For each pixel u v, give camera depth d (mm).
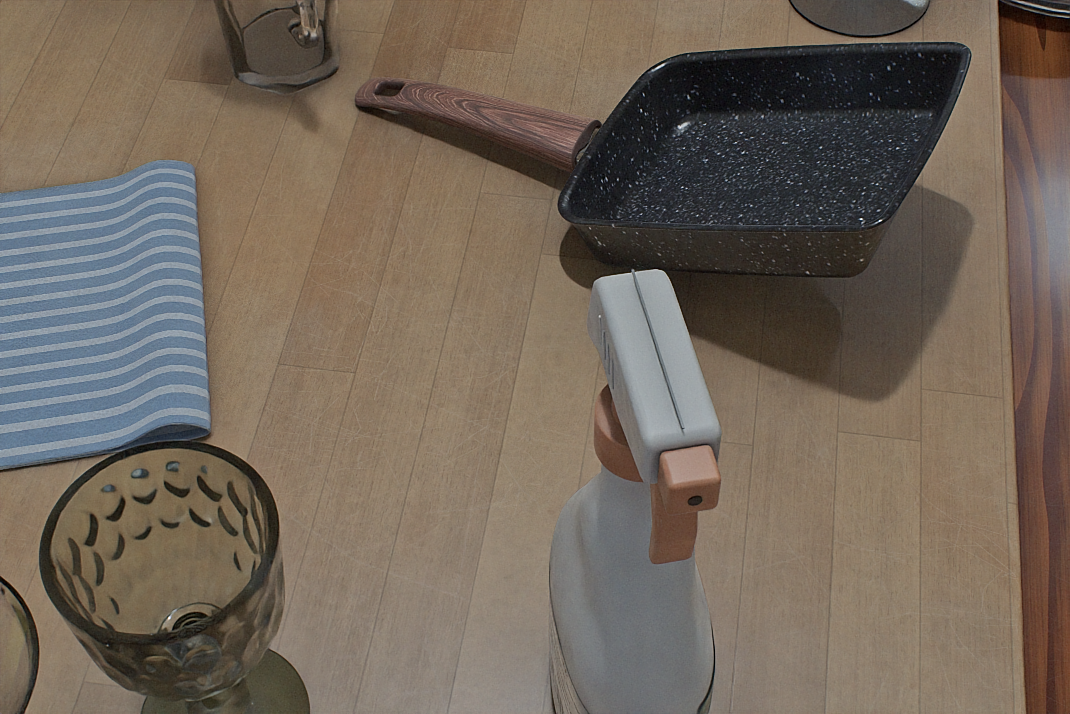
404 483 784
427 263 874
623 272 869
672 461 468
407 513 774
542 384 822
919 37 986
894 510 772
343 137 936
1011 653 724
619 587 570
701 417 474
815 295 857
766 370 826
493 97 921
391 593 746
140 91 962
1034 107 1353
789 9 1004
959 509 772
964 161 919
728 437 800
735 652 726
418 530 767
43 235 883
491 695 713
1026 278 1234
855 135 865
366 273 870
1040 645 1038
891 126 859
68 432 801
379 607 742
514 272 869
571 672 618
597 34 991
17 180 916
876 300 855
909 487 780
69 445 796
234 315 852
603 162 885
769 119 906
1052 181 1298
